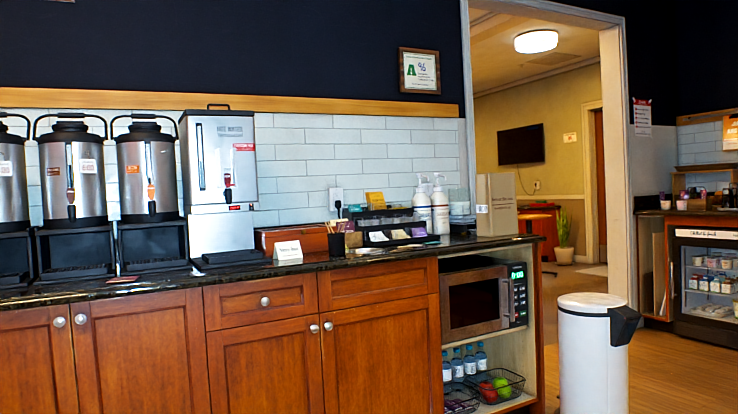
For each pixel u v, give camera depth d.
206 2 2.145
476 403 2.182
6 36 1.800
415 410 1.956
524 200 7.528
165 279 1.507
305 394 1.736
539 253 2.260
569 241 6.805
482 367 2.474
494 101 7.979
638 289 3.589
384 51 2.569
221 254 1.865
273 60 2.291
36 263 1.662
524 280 2.270
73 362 1.391
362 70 2.510
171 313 1.525
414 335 1.949
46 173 1.636
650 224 3.632
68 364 1.385
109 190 1.969
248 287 1.630
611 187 3.611
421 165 2.676
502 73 6.939
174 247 2.002
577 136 6.570
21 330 1.337
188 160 1.782
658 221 3.680
